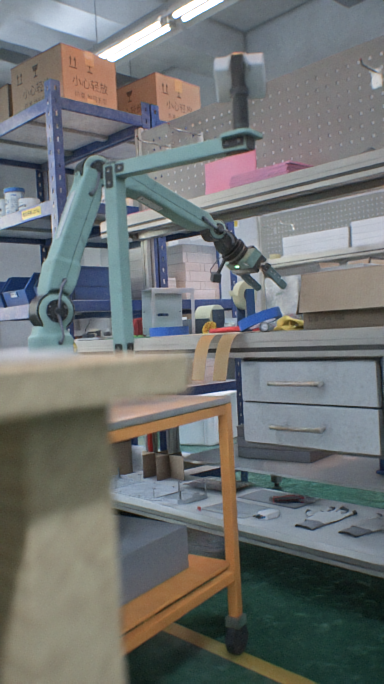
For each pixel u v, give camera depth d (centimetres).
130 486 241.2
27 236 342.1
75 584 38.7
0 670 40.3
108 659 40.2
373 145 197.0
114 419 125.6
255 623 174.2
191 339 182.3
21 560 37.7
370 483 214.3
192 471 310.0
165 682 147.3
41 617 37.2
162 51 528.2
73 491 38.8
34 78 284.6
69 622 38.4
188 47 523.9
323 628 169.3
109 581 40.4
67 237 147.7
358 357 147.7
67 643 38.3
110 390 37.1
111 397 37.2
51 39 563.2
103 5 468.0
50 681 37.4
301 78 214.6
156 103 303.4
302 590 194.2
